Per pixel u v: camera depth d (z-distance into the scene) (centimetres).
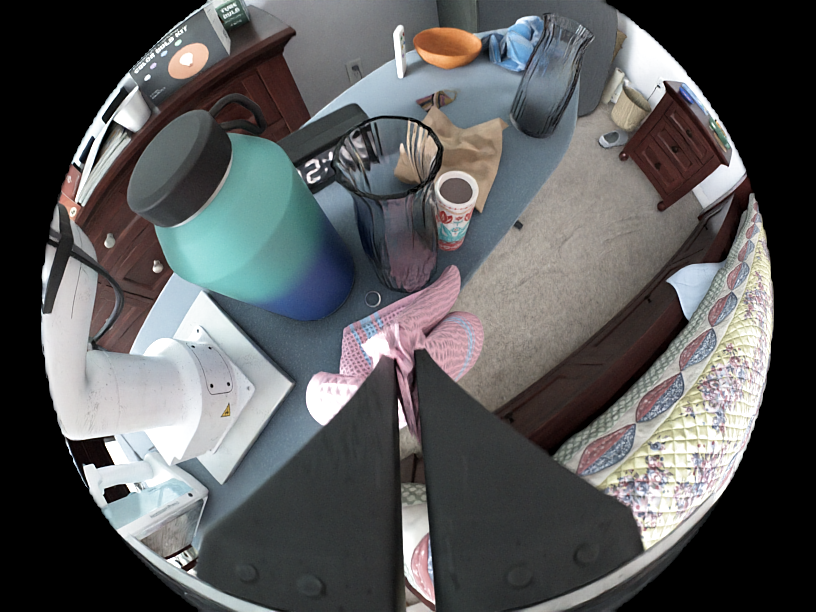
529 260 114.2
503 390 106.3
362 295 35.7
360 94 41.8
